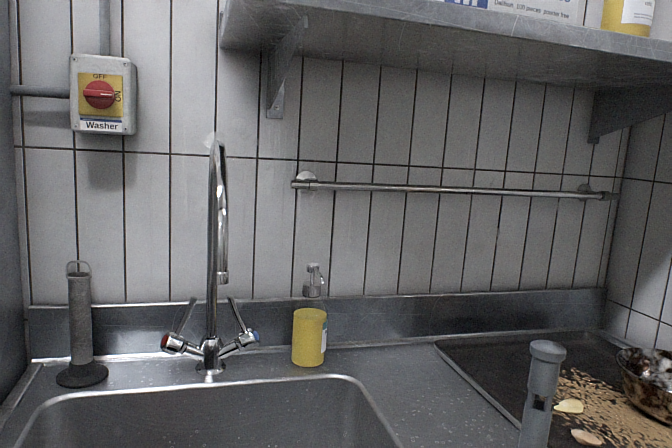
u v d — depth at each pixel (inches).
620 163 44.95
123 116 29.89
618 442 27.53
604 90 41.21
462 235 41.58
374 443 30.30
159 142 33.32
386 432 28.45
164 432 31.69
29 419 26.73
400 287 40.84
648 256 42.58
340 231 38.35
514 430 28.91
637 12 28.49
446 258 41.57
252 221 36.21
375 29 24.65
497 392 32.48
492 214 42.03
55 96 29.80
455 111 39.17
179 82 32.95
